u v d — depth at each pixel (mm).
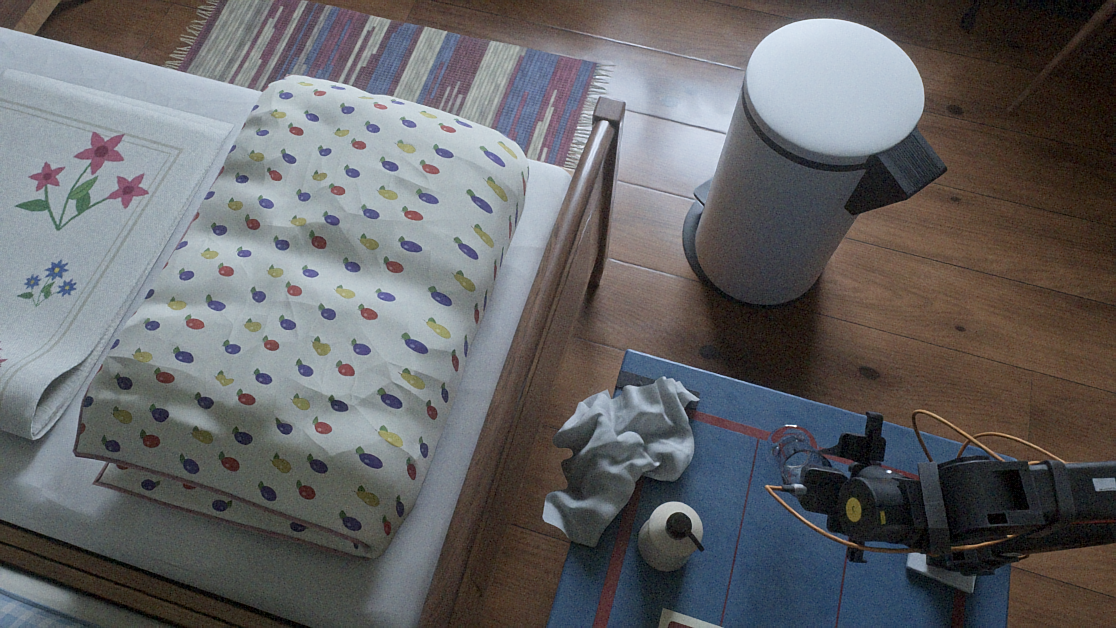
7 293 1348
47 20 2275
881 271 1885
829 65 1381
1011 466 740
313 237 1098
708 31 2208
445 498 1206
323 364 1022
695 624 1054
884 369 1781
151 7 2288
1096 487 727
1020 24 2198
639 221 1955
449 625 1046
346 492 996
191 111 1512
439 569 995
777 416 1174
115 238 1386
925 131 2052
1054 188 1972
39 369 1241
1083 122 2055
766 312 1846
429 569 1171
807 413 1175
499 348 1307
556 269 1144
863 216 1949
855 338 1814
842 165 1336
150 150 1466
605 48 2190
